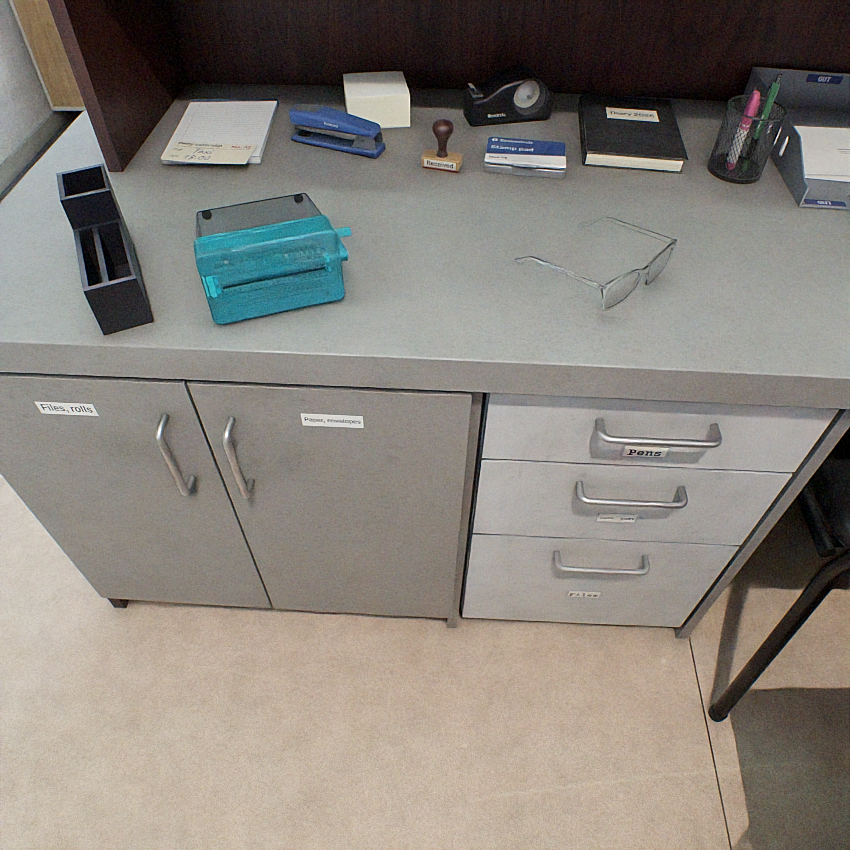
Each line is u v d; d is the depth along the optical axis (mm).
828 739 1143
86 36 837
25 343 715
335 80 1156
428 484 880
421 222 873
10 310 750
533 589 1137
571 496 918
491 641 1261
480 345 716
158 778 1095
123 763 1109
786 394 715
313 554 1043
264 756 1122
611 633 1273
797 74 1086
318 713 1170
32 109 2484
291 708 1175
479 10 1058
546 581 1113
